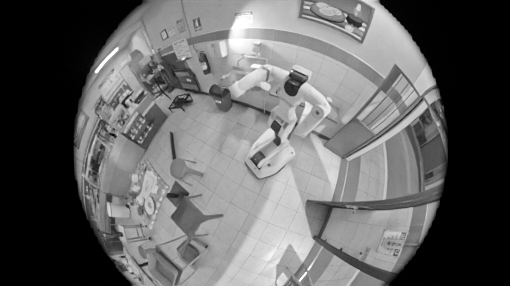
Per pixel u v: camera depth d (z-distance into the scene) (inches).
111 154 31.66
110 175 30.14
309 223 52.42
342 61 27.76
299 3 13.84
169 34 34.17
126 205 42.63
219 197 59.29
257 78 24.68
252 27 30.24
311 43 28.31
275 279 35.40
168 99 99.59
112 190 30.67
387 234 10.55
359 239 21.11
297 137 76.12
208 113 85.77
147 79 74.89
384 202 11.98
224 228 51.50
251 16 24.76
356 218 30.10
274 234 50.54
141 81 78.74
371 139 40.14
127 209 41.16
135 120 51.36
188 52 51.44
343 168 66.11
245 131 77.90
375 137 37.34
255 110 86.20
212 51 43.85
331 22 15.86
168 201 55.21
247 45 40.14
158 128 79.78
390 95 22.12
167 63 67.29
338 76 34.60
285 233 50.61
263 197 59.87
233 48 43.78
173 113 88.27
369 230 19.46
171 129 79.95
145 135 63.52
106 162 26.67
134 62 48.73
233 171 66.11
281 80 24.42
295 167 67.22
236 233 50.54
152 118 68.90
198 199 57.98
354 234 25.41
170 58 59.99
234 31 33.72
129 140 50.11
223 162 68.40
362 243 18.36
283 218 54.57
